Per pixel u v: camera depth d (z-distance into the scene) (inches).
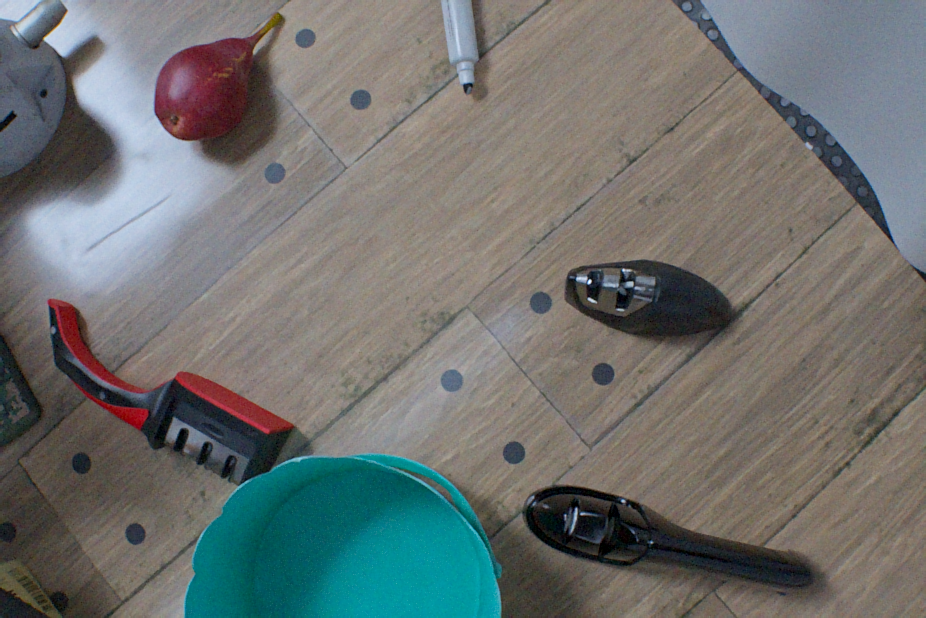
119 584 29.22
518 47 30.49
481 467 29.12
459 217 29.98
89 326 30.16
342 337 29.74
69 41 31.29
